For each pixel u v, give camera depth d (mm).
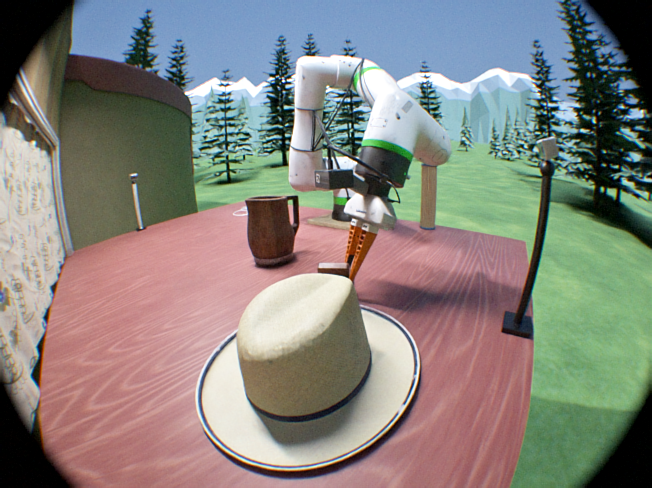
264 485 162
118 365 289
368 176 470
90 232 1445
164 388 271
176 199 2941
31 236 367
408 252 736
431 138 477
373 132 444
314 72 681
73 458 97
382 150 437
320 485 166
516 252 681
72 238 1253
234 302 510
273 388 228
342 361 259
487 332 365
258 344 234
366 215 472
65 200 1156
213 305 496
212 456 187
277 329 252
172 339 379
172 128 2679
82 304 443
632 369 564
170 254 797
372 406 265
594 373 757
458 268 612
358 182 460
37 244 442
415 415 243
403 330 393
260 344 234
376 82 638
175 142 2828
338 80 715
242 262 715
